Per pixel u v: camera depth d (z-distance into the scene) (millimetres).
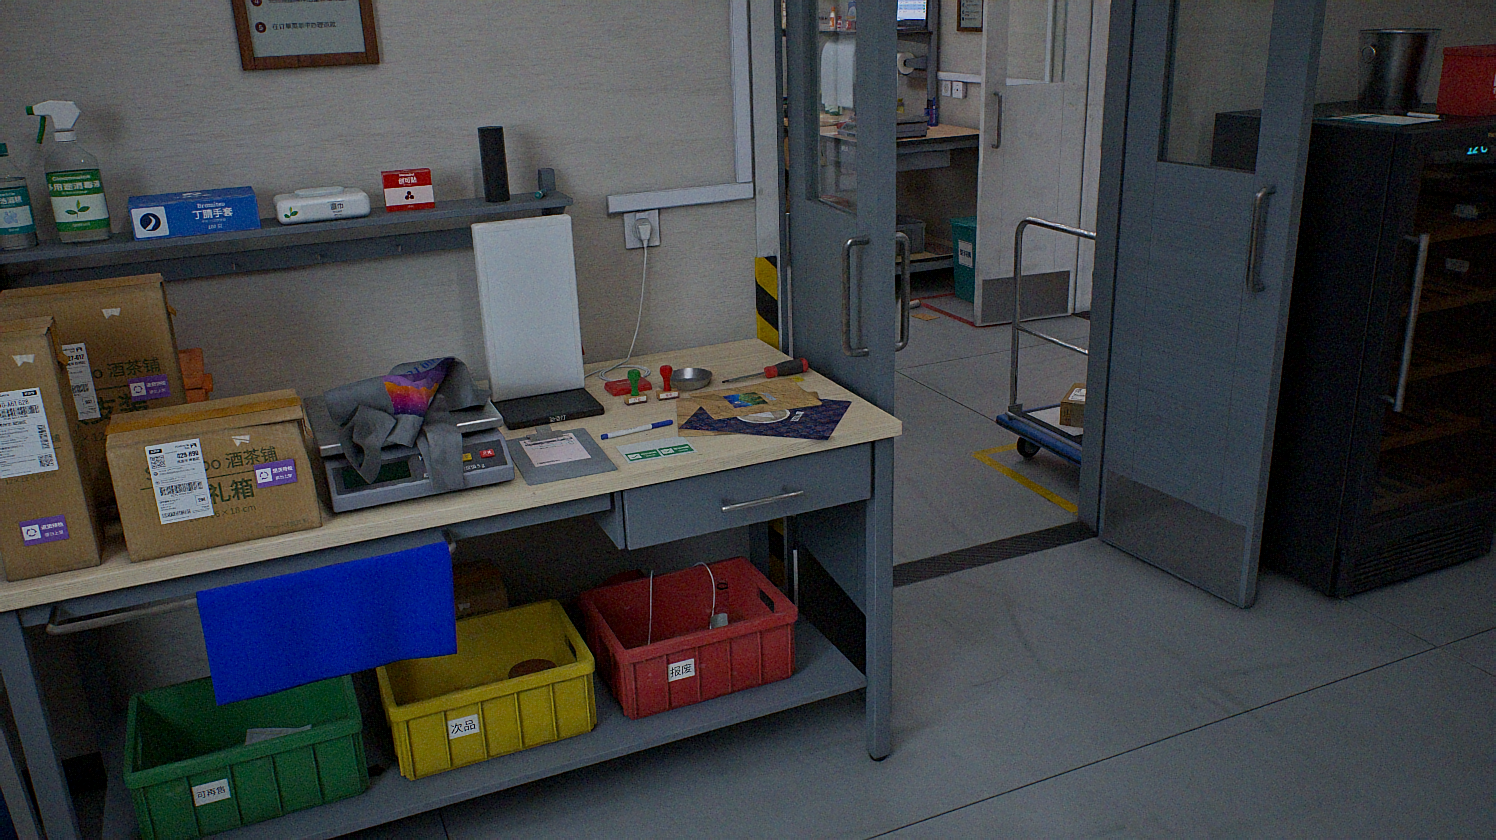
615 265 2790
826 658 2685
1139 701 2836
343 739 2223
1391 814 2428
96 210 2203
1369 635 3081
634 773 2639
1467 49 3019
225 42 2333
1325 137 3004
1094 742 2690
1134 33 3158
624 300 2825
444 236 2570
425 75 2499
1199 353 3176
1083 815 2457
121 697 2621
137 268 2348
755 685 2580
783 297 2980
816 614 3121
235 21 2314
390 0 2430
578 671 2371
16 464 1786
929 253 6660
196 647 2656
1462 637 3057
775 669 2583
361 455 2086
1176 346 3239
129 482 1845
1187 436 3267
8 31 2186
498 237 2411
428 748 2300
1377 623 3136
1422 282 2859
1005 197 5756
